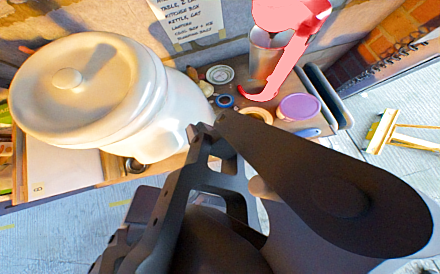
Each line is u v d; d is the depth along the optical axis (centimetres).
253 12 21.2
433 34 37.3
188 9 33.2
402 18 48.6
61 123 16.3
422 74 125.6
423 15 44.2
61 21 29.9
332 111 59.6
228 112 5.8
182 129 23.4
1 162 57.7
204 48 46.8
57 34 32.3
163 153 21.7
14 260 139.4
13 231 146.2
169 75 22.9
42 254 136.9
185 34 39.7
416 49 43.6
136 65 15.6
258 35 30.1
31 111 17.1
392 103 123.8
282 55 26.8
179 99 22.2
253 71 36.1
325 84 55.8
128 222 8.9
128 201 136.7
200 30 39.5
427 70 125.8
